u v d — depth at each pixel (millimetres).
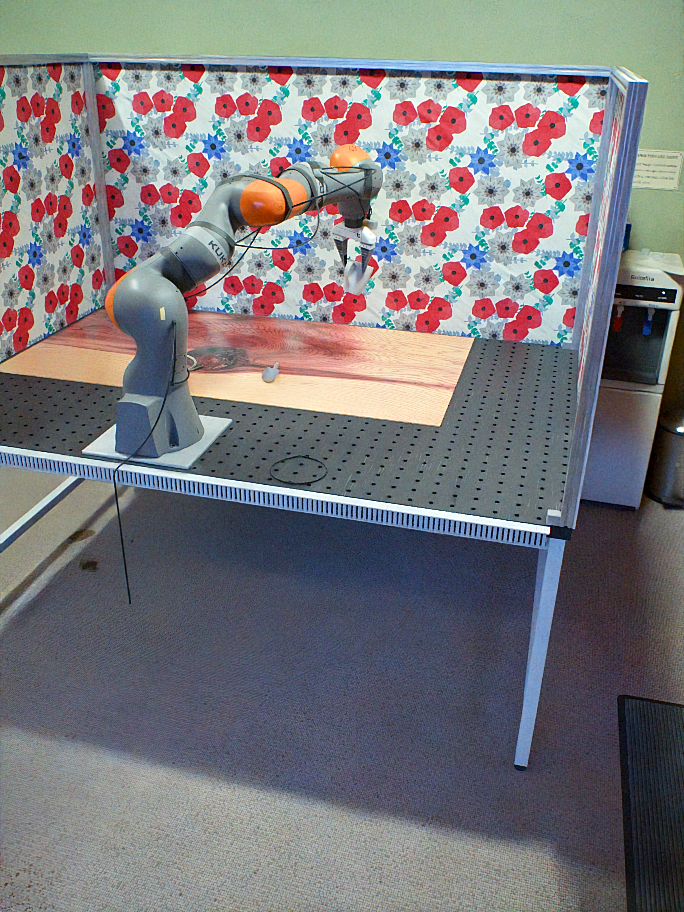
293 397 2535
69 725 2383
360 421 2394
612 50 3139
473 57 3283
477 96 2727
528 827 2102
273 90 2886
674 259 3230
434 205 2919
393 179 2916
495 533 1910
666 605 2952
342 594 2977
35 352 2850
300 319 3243
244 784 2209
